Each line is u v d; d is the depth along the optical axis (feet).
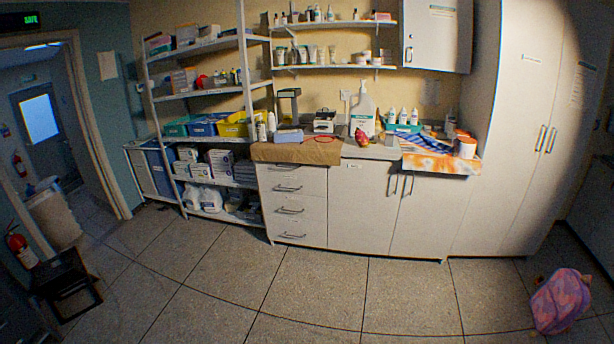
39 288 2.527
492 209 4.029
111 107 5.898
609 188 3.153
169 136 5.739
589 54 1.944
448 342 3.204
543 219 3.717
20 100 6.043
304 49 4.785
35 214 4.230
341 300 4.464
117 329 3.324
